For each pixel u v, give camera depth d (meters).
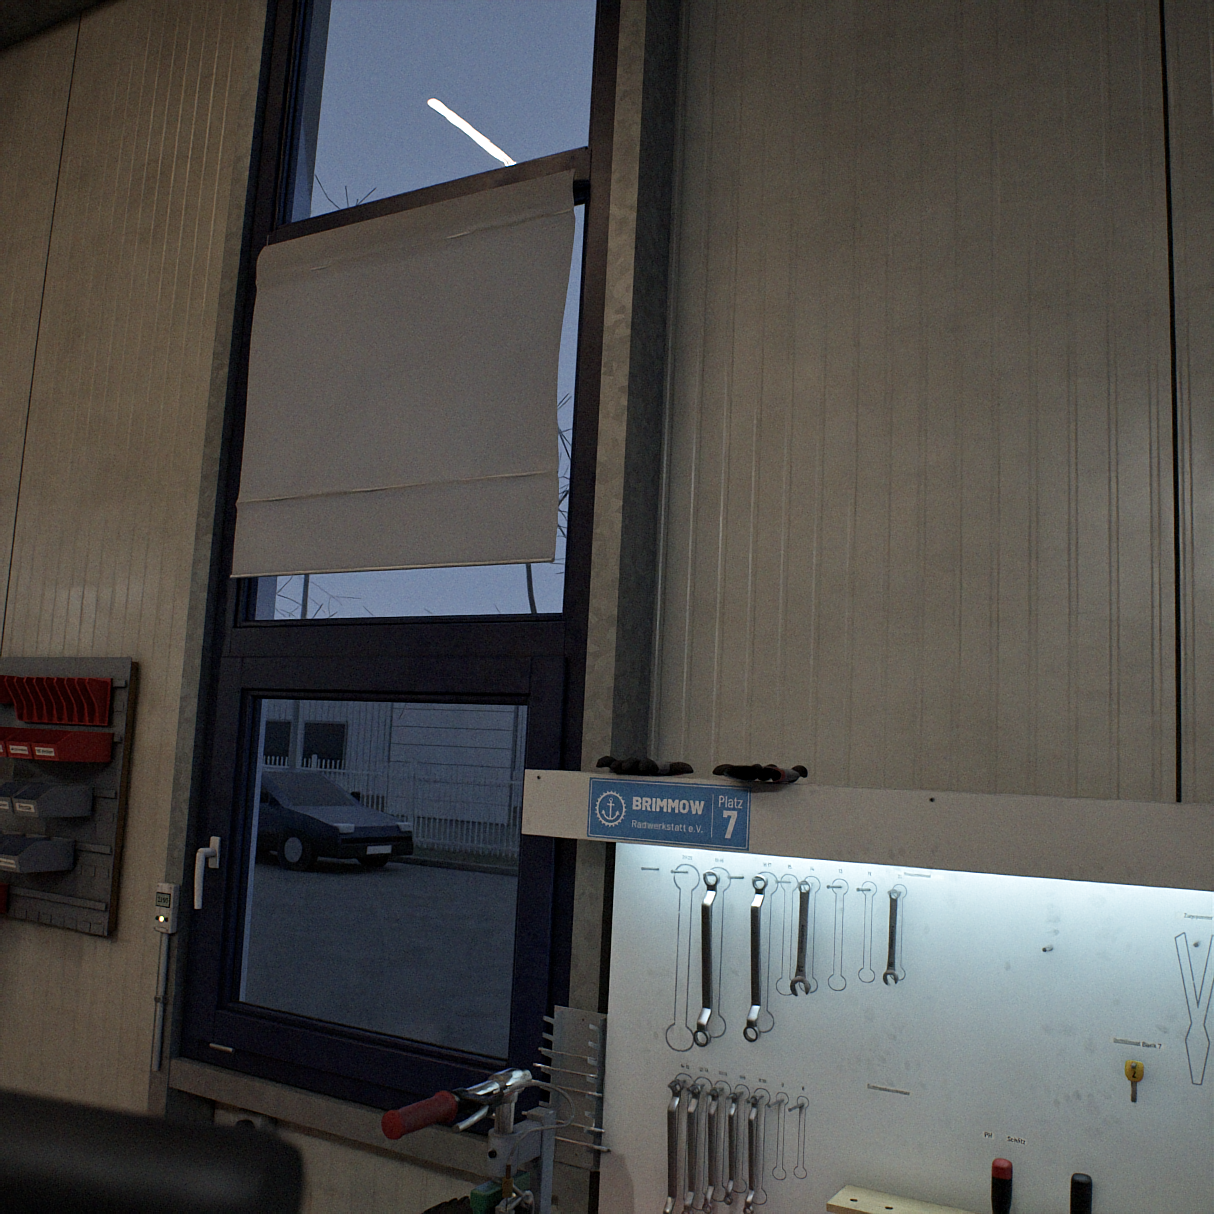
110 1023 2.879
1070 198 1.958
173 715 2.901
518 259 2.358
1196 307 1.834
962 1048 1.707
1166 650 1.795
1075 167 1.959
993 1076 1.680
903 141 2.122
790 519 2.140
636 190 2.235
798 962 1.810
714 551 2.209
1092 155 1.947
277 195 2.800
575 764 2.167
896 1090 1.746
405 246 2.513
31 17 3.575
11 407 3.439
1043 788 1.860
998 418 1.973
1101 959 1.629
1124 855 1.525
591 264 2.296
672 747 2.200
